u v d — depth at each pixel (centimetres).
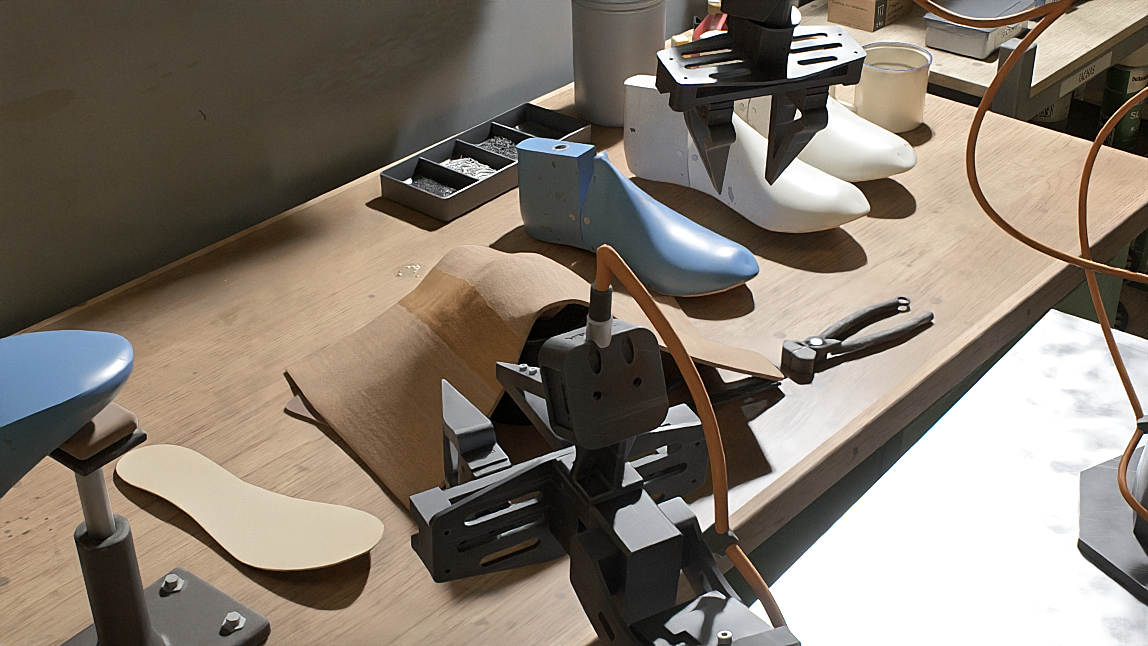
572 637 109.4
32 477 126.4
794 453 127.3
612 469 68.8
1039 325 143.5
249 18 158.5
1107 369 137.1
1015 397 133.7
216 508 121.6
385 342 134.1
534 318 119.0
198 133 158.7
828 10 220.5
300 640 109.6
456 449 74.5
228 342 143.5
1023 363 138.2
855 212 152.9
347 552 114.7
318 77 168.1
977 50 207.7
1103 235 157.9
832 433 129.6
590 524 69.6
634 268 151.2
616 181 151.4
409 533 119.5
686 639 65.0
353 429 129.2
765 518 122.4
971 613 110.8
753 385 135.8
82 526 101.0
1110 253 160.7
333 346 139.9
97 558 99.5
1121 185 167.2
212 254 157.9
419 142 183.3
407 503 121.7
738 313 146.2
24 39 140.4
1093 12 222.7
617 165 173.6
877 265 153.4
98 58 146.9
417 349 128.6
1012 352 139.7
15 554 118.2
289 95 166.0
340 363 136.4
